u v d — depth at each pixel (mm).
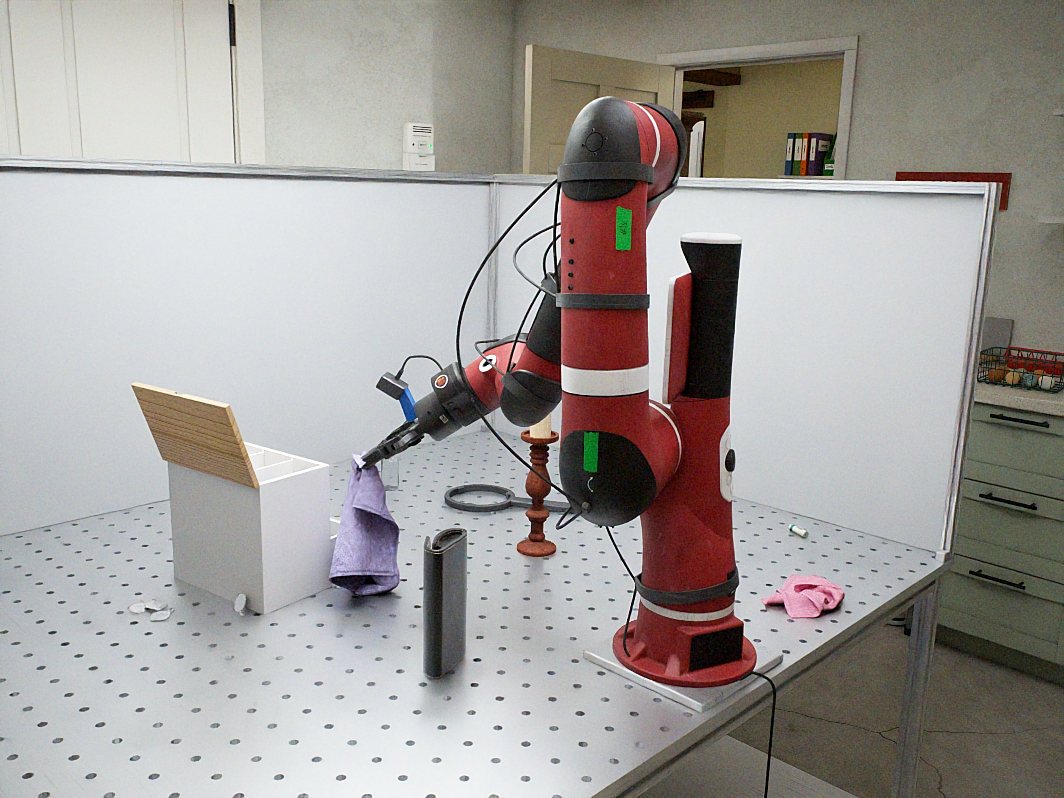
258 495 1486
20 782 1091
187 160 2210
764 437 2109
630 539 1902
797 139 6831
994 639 3076
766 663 1388
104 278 1881
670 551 1333
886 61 3666
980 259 1726
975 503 3069
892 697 2922
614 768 1149
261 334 2152
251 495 1496
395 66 2561
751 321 2092
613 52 4589
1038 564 2949
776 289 2039
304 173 2139
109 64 2051
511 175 2508
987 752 2645
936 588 1847
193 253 2004
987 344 3518
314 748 1172
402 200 2371
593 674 1370
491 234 2596
